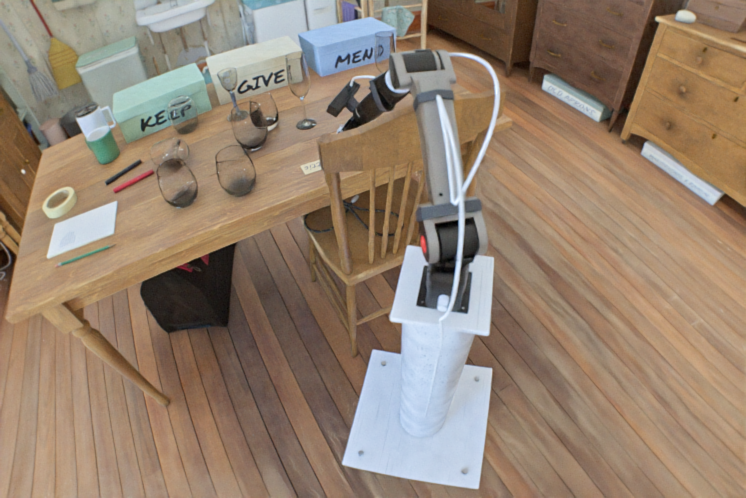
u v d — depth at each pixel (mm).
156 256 829
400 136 747
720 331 1378
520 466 1135
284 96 1264
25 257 829
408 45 3400
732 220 1812
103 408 1289
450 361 787
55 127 2431
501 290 1613
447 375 841
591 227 1825
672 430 1142
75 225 893
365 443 1214
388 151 762
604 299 1545
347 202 1313
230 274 1699
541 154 2229
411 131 749
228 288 1639
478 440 1198
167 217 897
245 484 1129
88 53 2307
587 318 1492
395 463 1164
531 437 1198
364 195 1356
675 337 1387
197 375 1400
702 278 1570
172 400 1327
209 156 1056
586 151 2247
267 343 1494
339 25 1412
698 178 1924
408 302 696
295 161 1014
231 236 986
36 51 2205
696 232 1766
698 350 1334
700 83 1665
